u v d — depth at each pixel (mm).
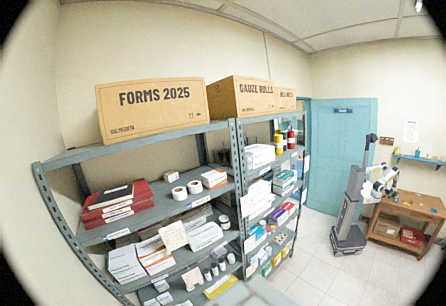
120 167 762
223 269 876
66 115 537
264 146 1014
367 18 766
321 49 1759
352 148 1745
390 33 844
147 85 498
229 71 1132
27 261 121
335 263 1311
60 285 182
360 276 998
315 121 2117
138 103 489
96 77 605
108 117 430
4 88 138
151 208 588
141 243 619
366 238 1388
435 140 795
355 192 1231
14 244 107
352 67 1519
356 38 1208
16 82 185
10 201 140
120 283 469
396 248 1052
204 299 892
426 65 691
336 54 1636
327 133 2013
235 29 1102
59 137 497
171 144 942
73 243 327
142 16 667
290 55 1656
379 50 1129
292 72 1709
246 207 819
